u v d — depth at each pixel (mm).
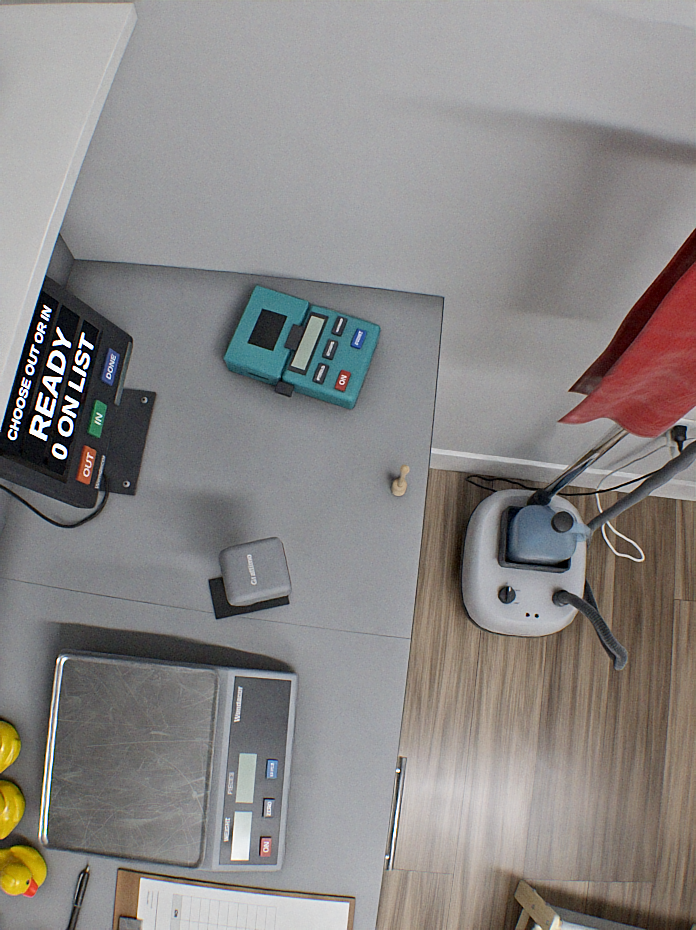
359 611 994
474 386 1463
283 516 1031
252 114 791
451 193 888
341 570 1010
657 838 1716
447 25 636
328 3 628
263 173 896
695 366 734
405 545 1022
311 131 810
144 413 1067
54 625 980
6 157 554
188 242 1074
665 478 1230
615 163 784
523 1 594
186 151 867
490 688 1833
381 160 845
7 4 645
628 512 1972
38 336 834
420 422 1074
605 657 1857
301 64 709
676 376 771
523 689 1832
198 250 1094
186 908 868
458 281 1090
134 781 841
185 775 845
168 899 871
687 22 578
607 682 1838
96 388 931
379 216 957
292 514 1032
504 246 983
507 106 728
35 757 926
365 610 995
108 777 842
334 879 889
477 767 1774
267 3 634
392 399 1084
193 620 987
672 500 1984
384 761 936
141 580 1001
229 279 1139
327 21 649
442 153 818
